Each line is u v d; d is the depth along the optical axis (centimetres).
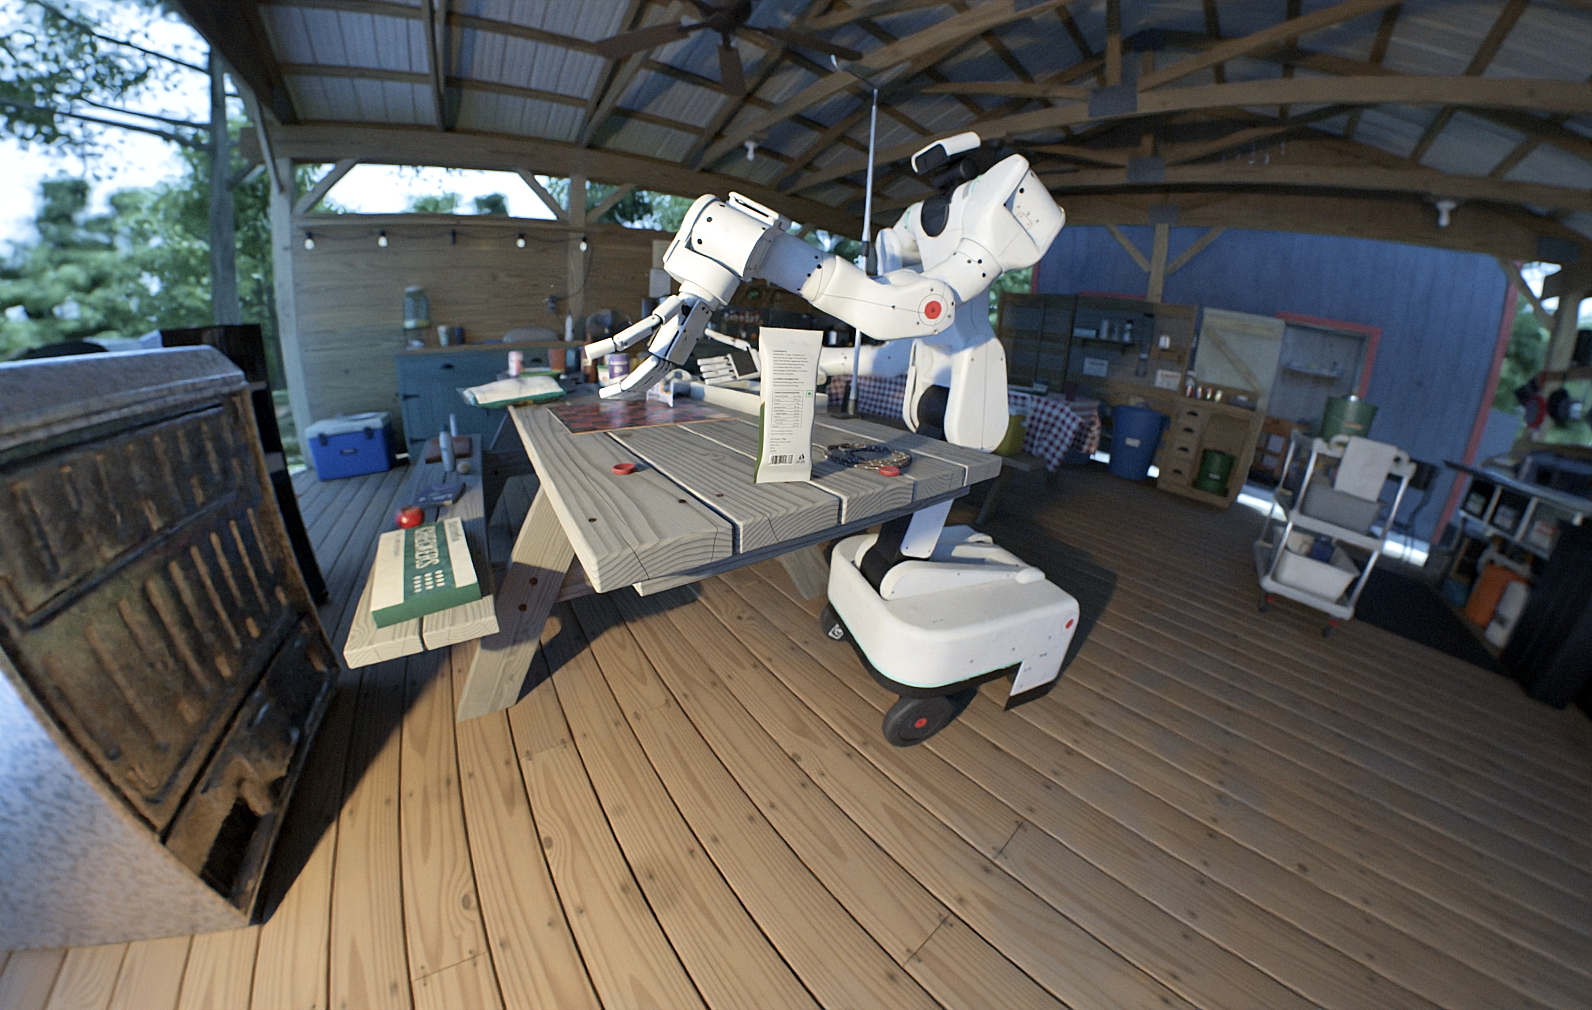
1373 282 253.1
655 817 75.8
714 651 129.8
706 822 76.3
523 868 59.4
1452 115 99.3
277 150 161.5
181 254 447.1
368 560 147.8
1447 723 70.3
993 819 78.1
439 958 40.4
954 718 107.7
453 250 273.8
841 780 89.0
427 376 259.5
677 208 2080.2
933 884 65.1
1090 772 87.3
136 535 31.6
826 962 51.8
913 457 72.2
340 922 38.7
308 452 240.5
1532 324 887.9
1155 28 212.9
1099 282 497.1
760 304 479.1
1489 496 124.3
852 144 401.2
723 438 76.1
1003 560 120.2
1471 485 143.2
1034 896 60.6
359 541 161.1
